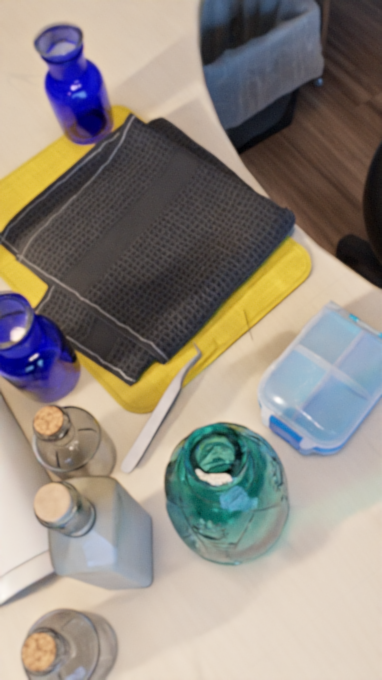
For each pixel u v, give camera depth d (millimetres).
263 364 538
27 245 591
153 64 700
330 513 482
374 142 1563
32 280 590
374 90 1634
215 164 616
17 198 633
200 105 669
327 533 476
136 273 562
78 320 560
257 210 569
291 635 449
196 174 598
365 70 1666
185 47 708
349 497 485
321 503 485
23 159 658
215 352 543
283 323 553
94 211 597
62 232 590
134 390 535
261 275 572
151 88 685
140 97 681
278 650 445
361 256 1295
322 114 1615
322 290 563
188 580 470
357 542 471
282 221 565
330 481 492
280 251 581
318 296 561
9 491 477
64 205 605
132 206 594
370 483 489
